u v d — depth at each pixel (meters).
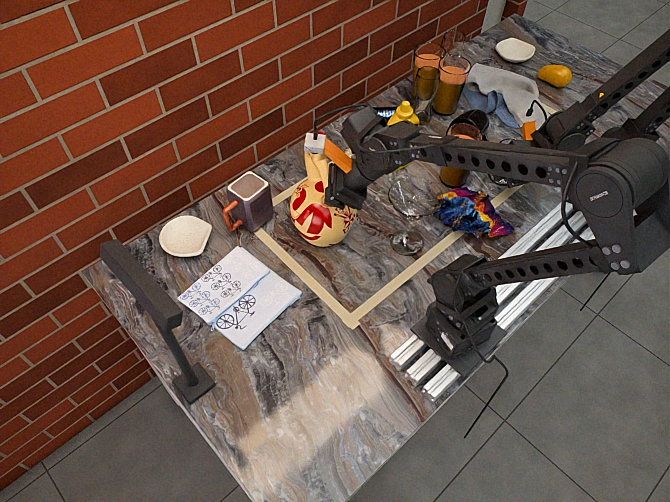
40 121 0.997
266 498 0.894
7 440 1.491
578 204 0.591
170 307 0.684
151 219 1.360
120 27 0.995
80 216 1.196
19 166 1.022
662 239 0.596
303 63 1.405
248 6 1.170
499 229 1.231
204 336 1.075
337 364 1.040
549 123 1.085
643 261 0.581
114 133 1.126
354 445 0.947
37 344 1.346
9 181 1.026
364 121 0.932
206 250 1.206
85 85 1.016
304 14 1.301
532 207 1.290
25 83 0.936
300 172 1.357
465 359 1.009
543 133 1.119
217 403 0.992
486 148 0.671
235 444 0.947
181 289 1.142
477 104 1.519
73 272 1.283
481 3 1.855
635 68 0.969
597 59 1.663
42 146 1.030
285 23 1.276
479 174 1.356
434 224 1.256
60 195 1.126
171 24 1.065
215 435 0.956
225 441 0.950
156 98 1.147
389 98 1.540
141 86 1.103
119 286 1.146
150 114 1.162
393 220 1.262
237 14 1.162
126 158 1.188
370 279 1.161
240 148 1.434
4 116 0.945
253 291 1.133
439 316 0.990
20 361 1.340
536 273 0.776
